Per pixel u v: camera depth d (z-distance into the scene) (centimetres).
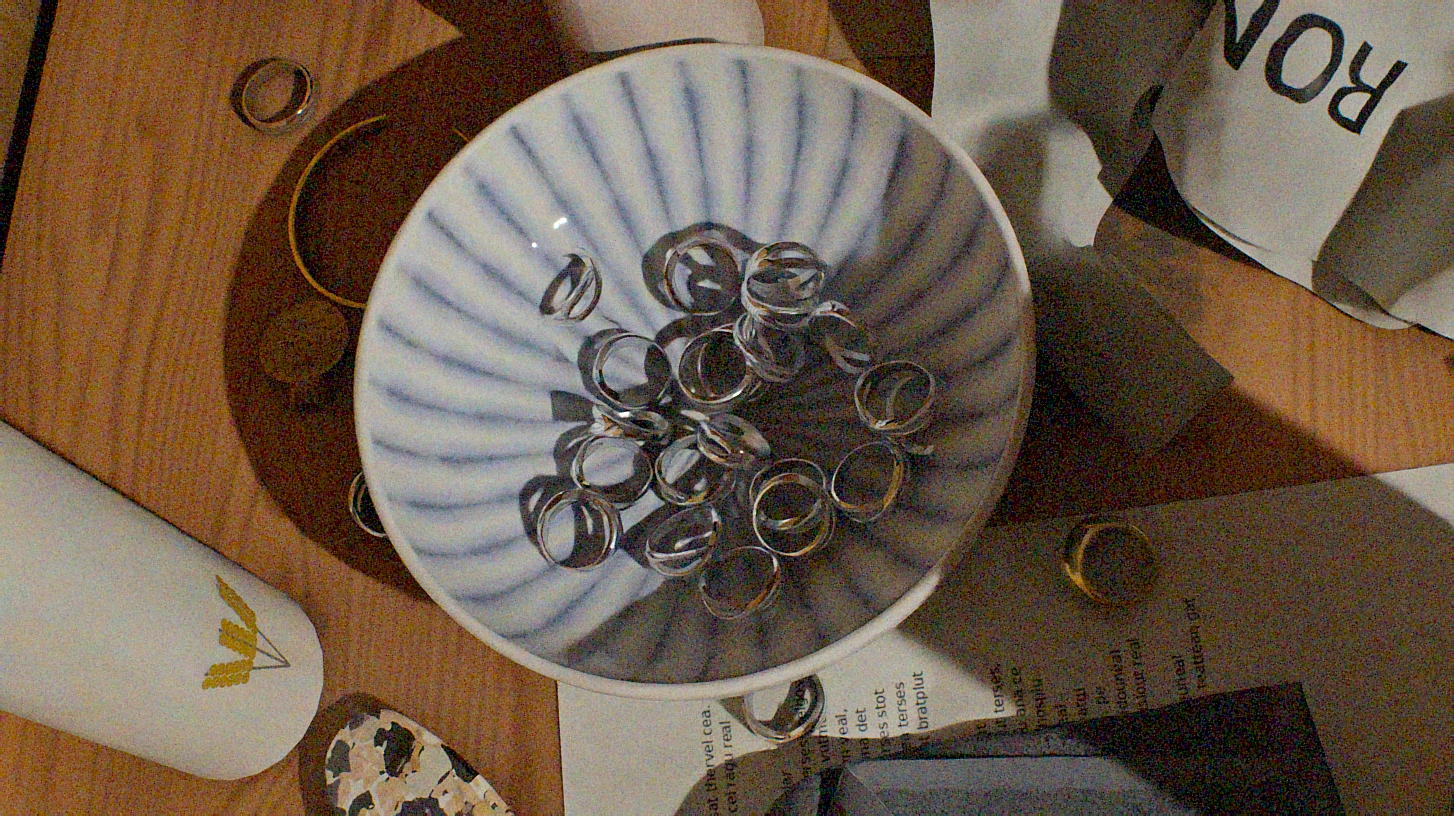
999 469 40.6
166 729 41.6
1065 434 46.3
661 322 48.3
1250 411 45.6
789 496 46.0
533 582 45.0
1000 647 44.8
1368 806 41.8
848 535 44.8
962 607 45.3
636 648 43.6
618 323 48.4
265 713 44.9
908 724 44.6
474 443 46.8
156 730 41.4
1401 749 42.1
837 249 47.4
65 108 55.7
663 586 45.3
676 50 45.8
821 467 45.5
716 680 40.7
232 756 45.2
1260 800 41.8
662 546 46.0
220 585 42.2
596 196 48.3
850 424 46.3
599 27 46.1
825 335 46.5
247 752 45.5
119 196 54.2
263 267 52.4
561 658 42.2
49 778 48.4
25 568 33.7
